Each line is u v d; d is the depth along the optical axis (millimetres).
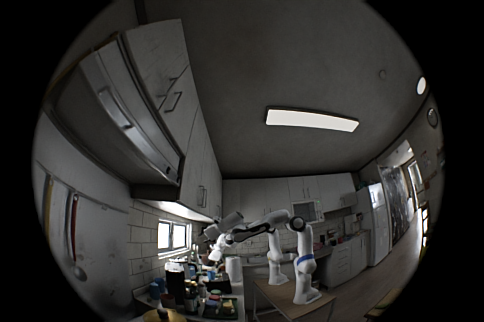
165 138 479
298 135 1449
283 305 505
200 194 879
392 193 1553
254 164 2072
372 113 945
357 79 662
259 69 781
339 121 1100
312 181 2140
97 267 169
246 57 697
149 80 287
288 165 2133
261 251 1905
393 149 1322
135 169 406
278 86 905
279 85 896
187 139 668
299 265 633
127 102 240
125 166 382
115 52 127
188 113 664
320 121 1138
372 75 546
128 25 213
